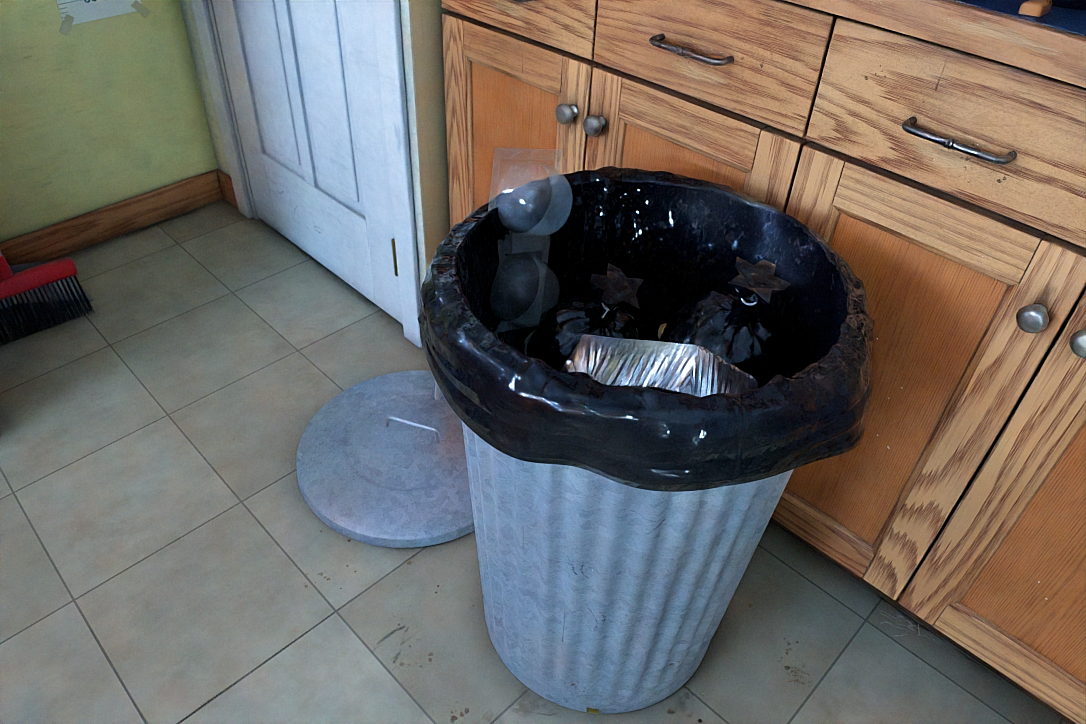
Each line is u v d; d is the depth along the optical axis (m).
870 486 1.081
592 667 0.994
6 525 1.301
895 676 1.151
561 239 0.983
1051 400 0.829
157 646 1.145
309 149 1.718
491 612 1.121
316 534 1.319
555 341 0.899
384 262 1.691
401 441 1.418
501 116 1.298
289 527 1.328
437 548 1.307
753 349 0.819
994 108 0.743
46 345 1.677
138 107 1.918
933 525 1.019
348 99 1.515
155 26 1.851
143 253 1.975
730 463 0.668
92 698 1.076
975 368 0.880
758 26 0.886
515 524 0.865
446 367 0.745
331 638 1.170
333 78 1.510
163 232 2.057
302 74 1.603
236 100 1.879
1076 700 0.970
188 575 1.244
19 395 1.551
